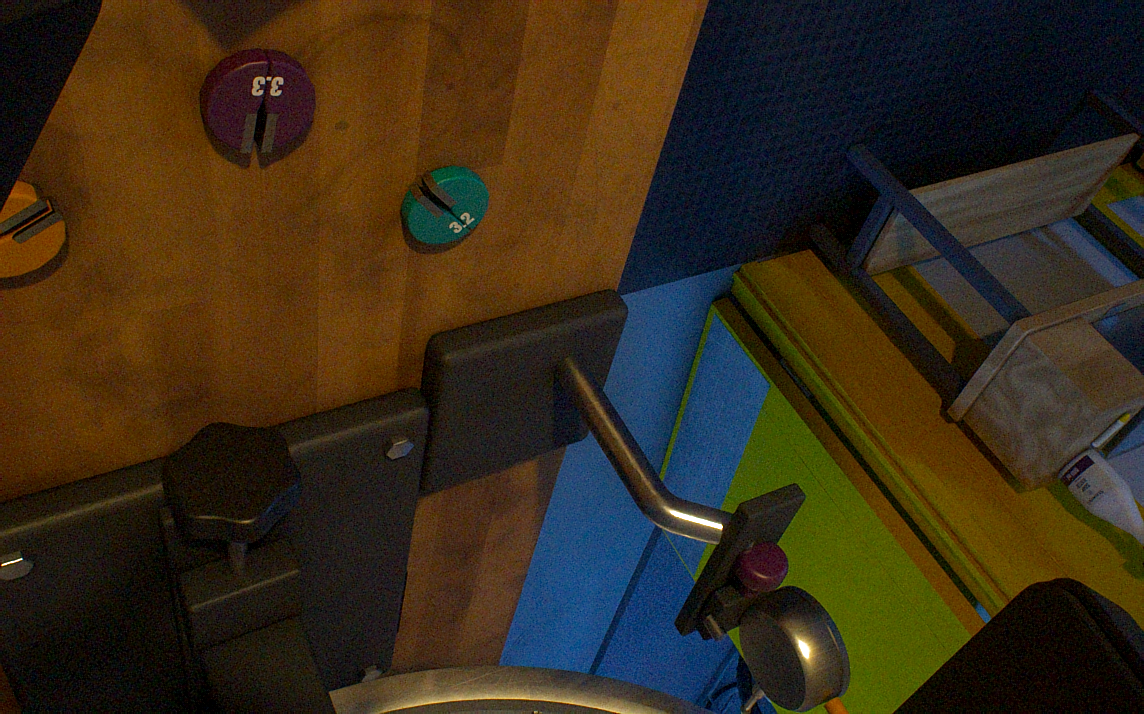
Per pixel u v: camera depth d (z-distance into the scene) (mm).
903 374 2328
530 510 762
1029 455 2071
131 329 451
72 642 565
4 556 486
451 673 629
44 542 493
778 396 2369
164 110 381
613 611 3819
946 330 2447
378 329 528
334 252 473
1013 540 2087
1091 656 88
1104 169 2584
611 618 3865
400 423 560
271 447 490
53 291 418
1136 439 2181
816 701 542
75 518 492
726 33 1854
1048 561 2070
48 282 414
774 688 562
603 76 472
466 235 506
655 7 456
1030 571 2047
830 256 2442
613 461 556
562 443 662
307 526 590
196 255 437
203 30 366
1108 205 2924
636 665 4448
